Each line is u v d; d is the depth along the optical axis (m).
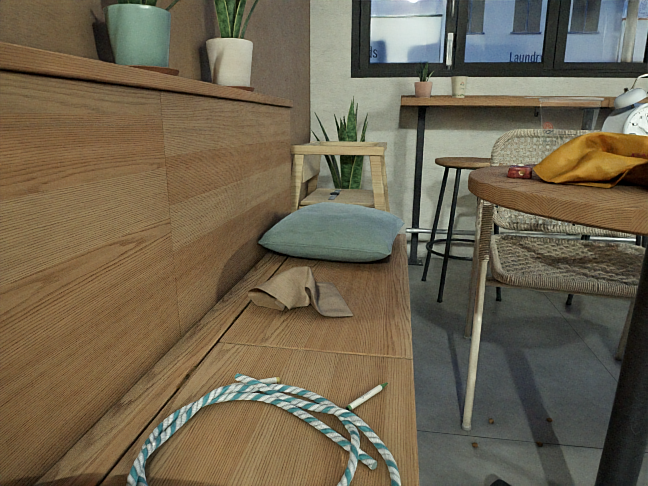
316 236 1.238
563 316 1.943
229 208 1.045
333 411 0.596
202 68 1.203
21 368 0.466
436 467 1.085
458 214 2.697
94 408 0.589
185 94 0.801
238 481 0.496
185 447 0.548
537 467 1.081
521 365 1.548
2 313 0.439
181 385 0.679
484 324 1.867
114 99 0.601
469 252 2.741
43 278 0.492
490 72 2.483
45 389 0.501
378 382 0.691
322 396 0.655
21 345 0.465
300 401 0.626
